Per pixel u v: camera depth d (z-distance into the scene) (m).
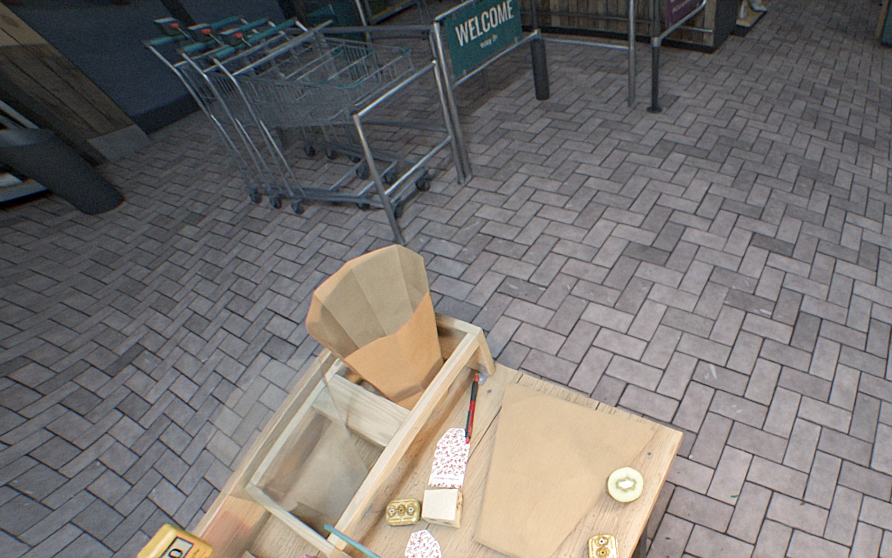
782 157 2.919
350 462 0.856
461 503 0.812
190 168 3.237
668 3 2.757
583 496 0.814
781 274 2.346
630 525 0.801
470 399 0.920
